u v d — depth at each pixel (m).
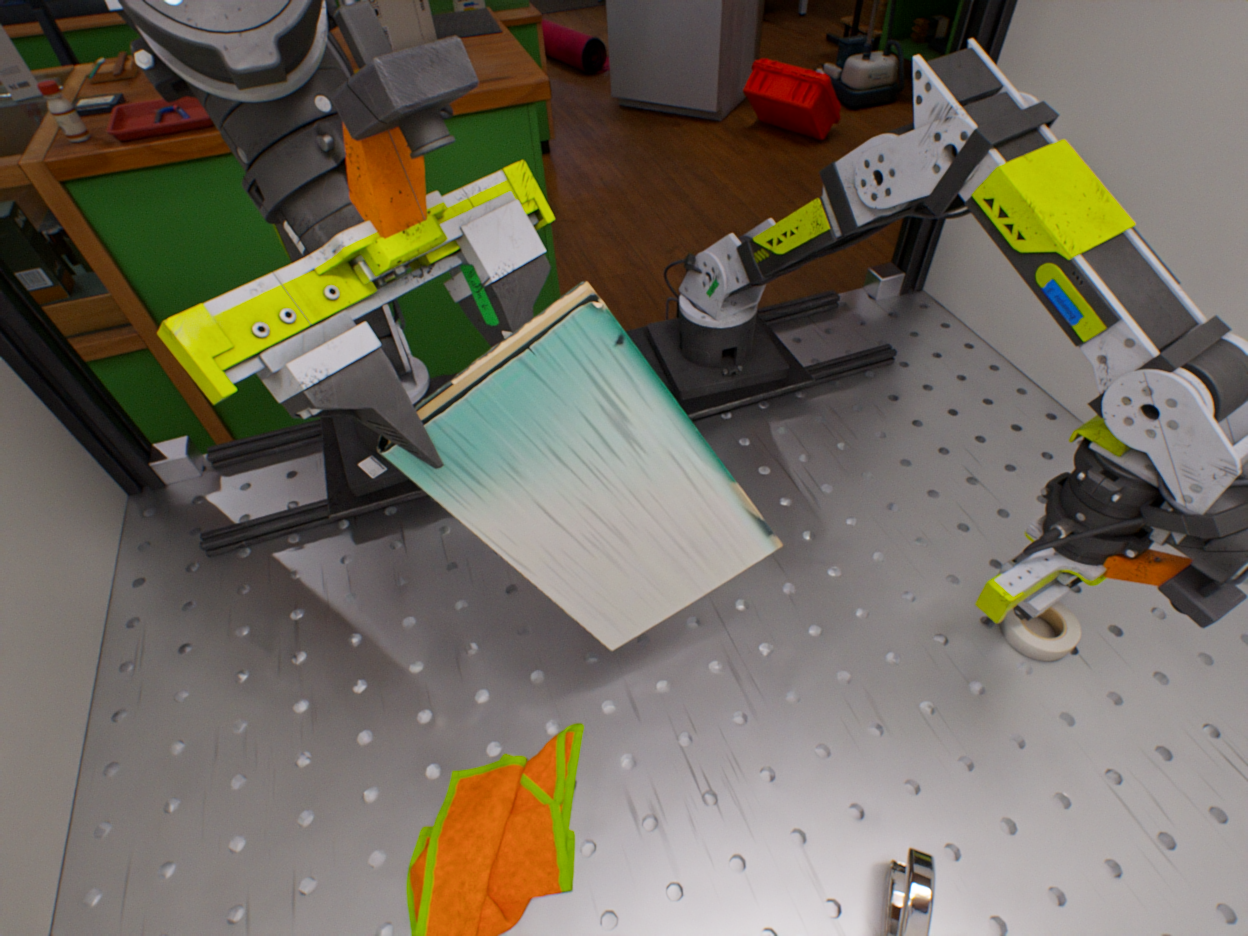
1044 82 0.728
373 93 0.214
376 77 0.209
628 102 3.671
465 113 1.352
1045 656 0.598
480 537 0.362
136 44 0.252
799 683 0.599
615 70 3.504
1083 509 0.487
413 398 0.709
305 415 0.286
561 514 0.362
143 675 0.625
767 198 2.929
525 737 0.575
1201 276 0.635
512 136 1.435
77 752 0.573
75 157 1.185
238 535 0.706
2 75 1.338
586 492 0.356
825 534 0.707
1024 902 0.484
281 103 0.257
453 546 0.712
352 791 0.550
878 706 0.583
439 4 2.827
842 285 2.466
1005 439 0.789
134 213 1.295
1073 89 0.700
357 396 0.279
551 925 0.484
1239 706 0.573
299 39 0.217
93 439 0.712
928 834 0.515
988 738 0.562
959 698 0.585
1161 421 0.408
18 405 0.631
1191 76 0.597
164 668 0.629
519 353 0.307
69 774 0.556
